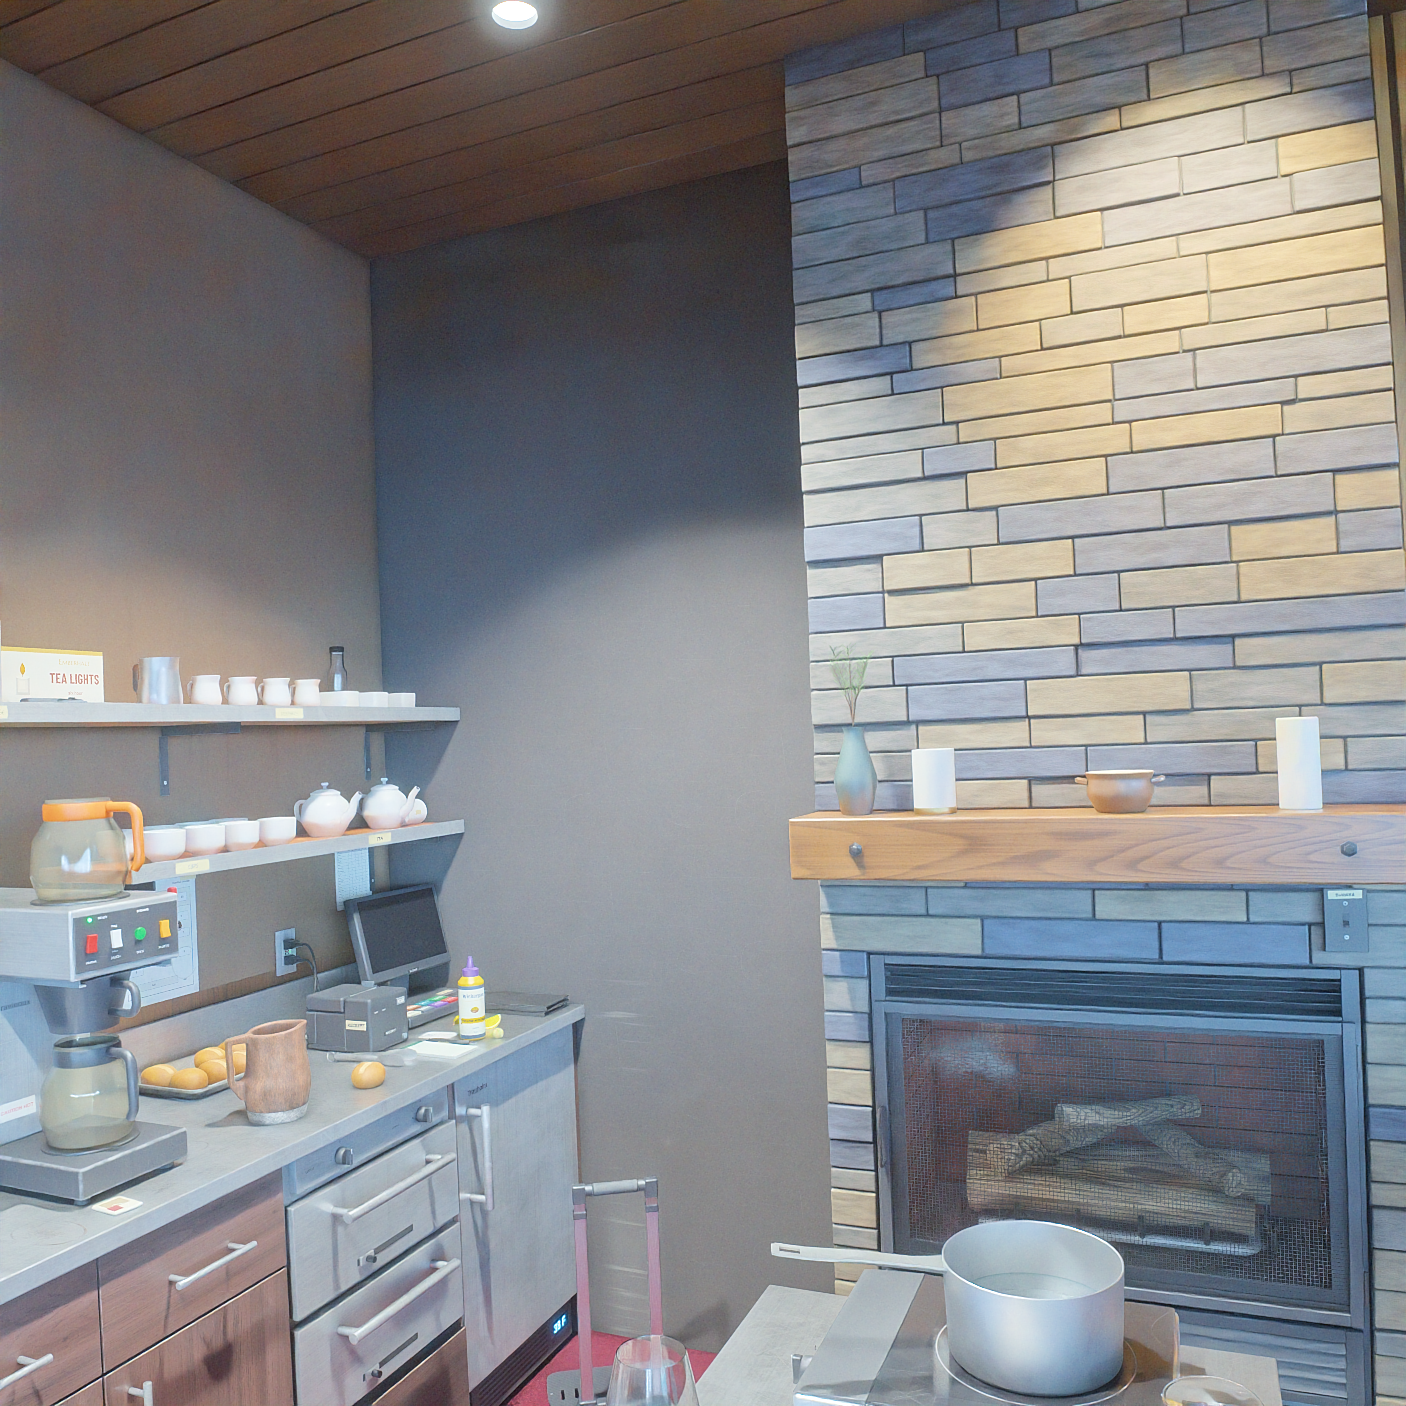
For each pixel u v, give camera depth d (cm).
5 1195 188.0
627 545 308.9
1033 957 226.1
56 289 243.9
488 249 326.3
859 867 220.5
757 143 283.3
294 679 306.5
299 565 310.1
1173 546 215.2
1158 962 218.5
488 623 326.0
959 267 230.7
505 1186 278.9
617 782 310.0
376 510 341.3
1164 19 216.0
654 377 305.9
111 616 254.0
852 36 239.9
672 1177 303.6
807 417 243.4
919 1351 120.0
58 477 242.9
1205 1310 220.0
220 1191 193.9
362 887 327.9
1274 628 208.1
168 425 270.7
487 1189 262.6
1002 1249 127.7
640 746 307.4
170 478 270.7
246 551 292.4
